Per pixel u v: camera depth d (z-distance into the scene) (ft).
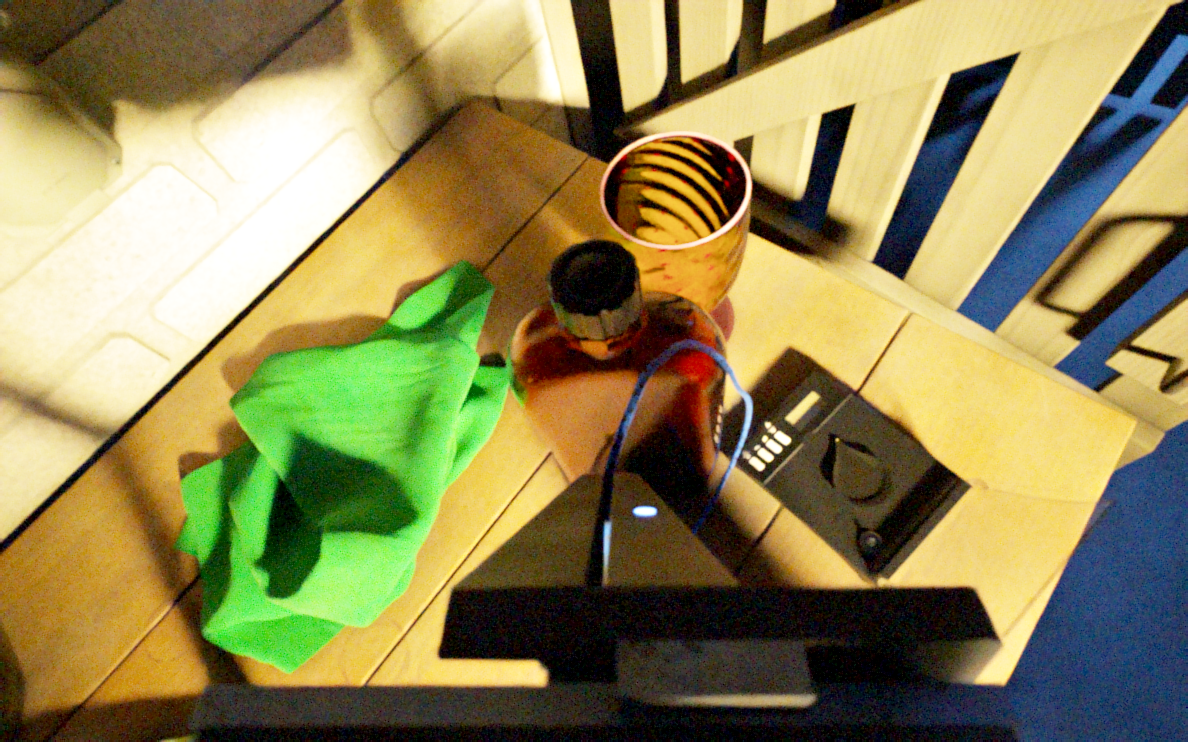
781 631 0.256
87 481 1.513
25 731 1.279
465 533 1.319
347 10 1.493
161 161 1.355
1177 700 3.383
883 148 1.699
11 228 1.052
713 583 0.291
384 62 1.643
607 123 5.835
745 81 1.791
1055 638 3.586
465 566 1.289
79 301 1.362
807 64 1.596
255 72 1.406
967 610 0.258
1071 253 1.525
